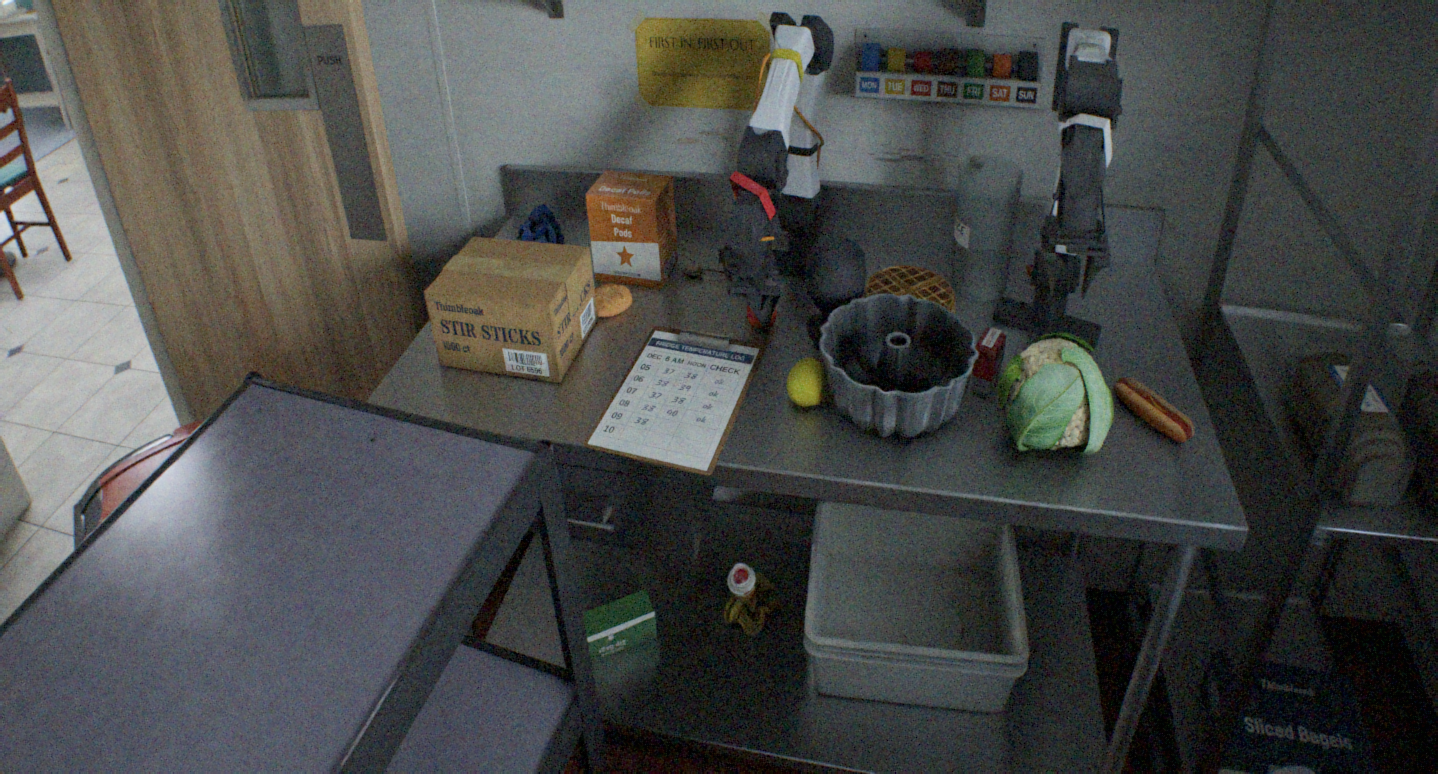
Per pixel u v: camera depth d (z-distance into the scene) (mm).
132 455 2055
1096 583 2118
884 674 1686
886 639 1813
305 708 806
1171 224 1647
